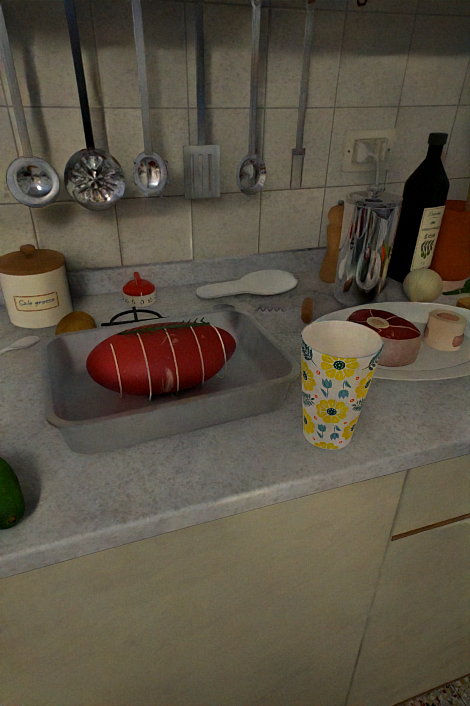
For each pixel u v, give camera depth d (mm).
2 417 602
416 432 588
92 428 513
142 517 468
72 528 456
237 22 810
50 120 792
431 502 656
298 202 1009
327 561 645
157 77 811
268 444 564
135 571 524
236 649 680
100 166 789
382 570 709
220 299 933
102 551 491
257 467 530
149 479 512
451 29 936
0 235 853
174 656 635
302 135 871
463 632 930
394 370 671
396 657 885
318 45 870
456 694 1122
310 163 975
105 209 814
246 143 913
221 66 834
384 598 754
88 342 683
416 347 692
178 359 583
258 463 536
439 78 977
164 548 521
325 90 913
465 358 731
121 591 533
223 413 580
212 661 675
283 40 847
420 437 580
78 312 752
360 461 541
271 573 615
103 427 518
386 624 803
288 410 622
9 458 538
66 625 530
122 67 788
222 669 695
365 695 926
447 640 924
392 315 745
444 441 575
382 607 767
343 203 949
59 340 664
